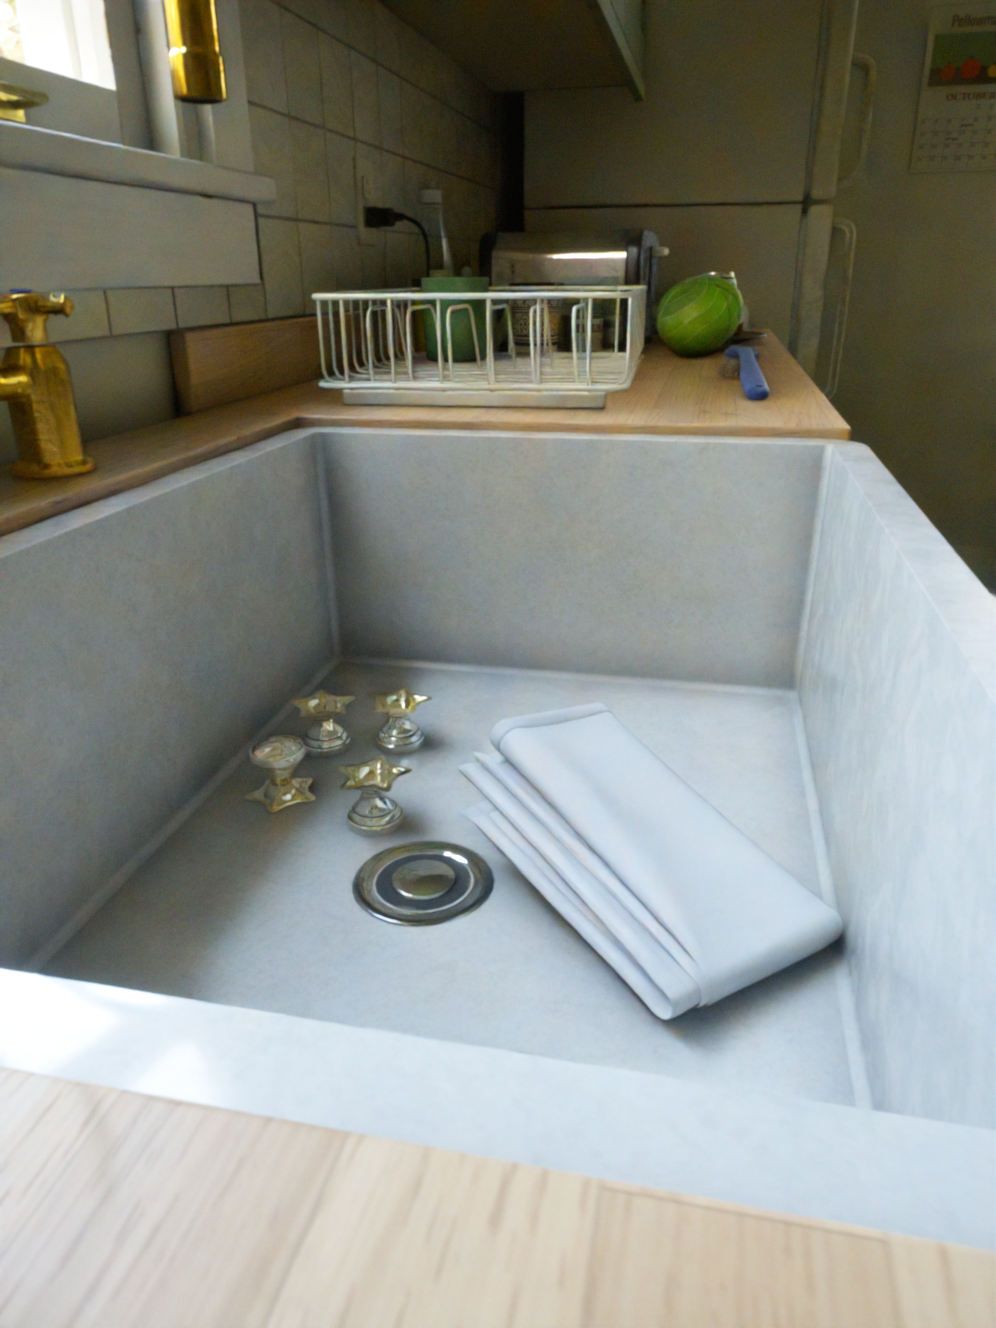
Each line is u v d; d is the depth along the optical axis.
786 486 0.804
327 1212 0.136
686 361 1.397
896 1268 0.128
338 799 0.703
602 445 0.825
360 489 0.888
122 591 0.599
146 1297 0.125
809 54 1.950
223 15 0.933
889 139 2.818
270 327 1.072
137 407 0.872
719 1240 0.132
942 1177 0.151
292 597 0.849
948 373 3.019
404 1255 0.130
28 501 0.567
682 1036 0.482
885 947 0.439
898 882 0.426
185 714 0.682
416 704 0.763
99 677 0.581
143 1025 0.183
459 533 0.883
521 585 0.888
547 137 2.113
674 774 0.625
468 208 1.917
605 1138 0.158
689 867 0.552
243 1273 0.128
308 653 0.891
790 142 2.016
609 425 0.846
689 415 0.878
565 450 0.833
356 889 0.597
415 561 0.903
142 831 0.637
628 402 0.969
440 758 0.761
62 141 0.699
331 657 0.947
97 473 0.646
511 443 0.842
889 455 3.149
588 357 0.883
